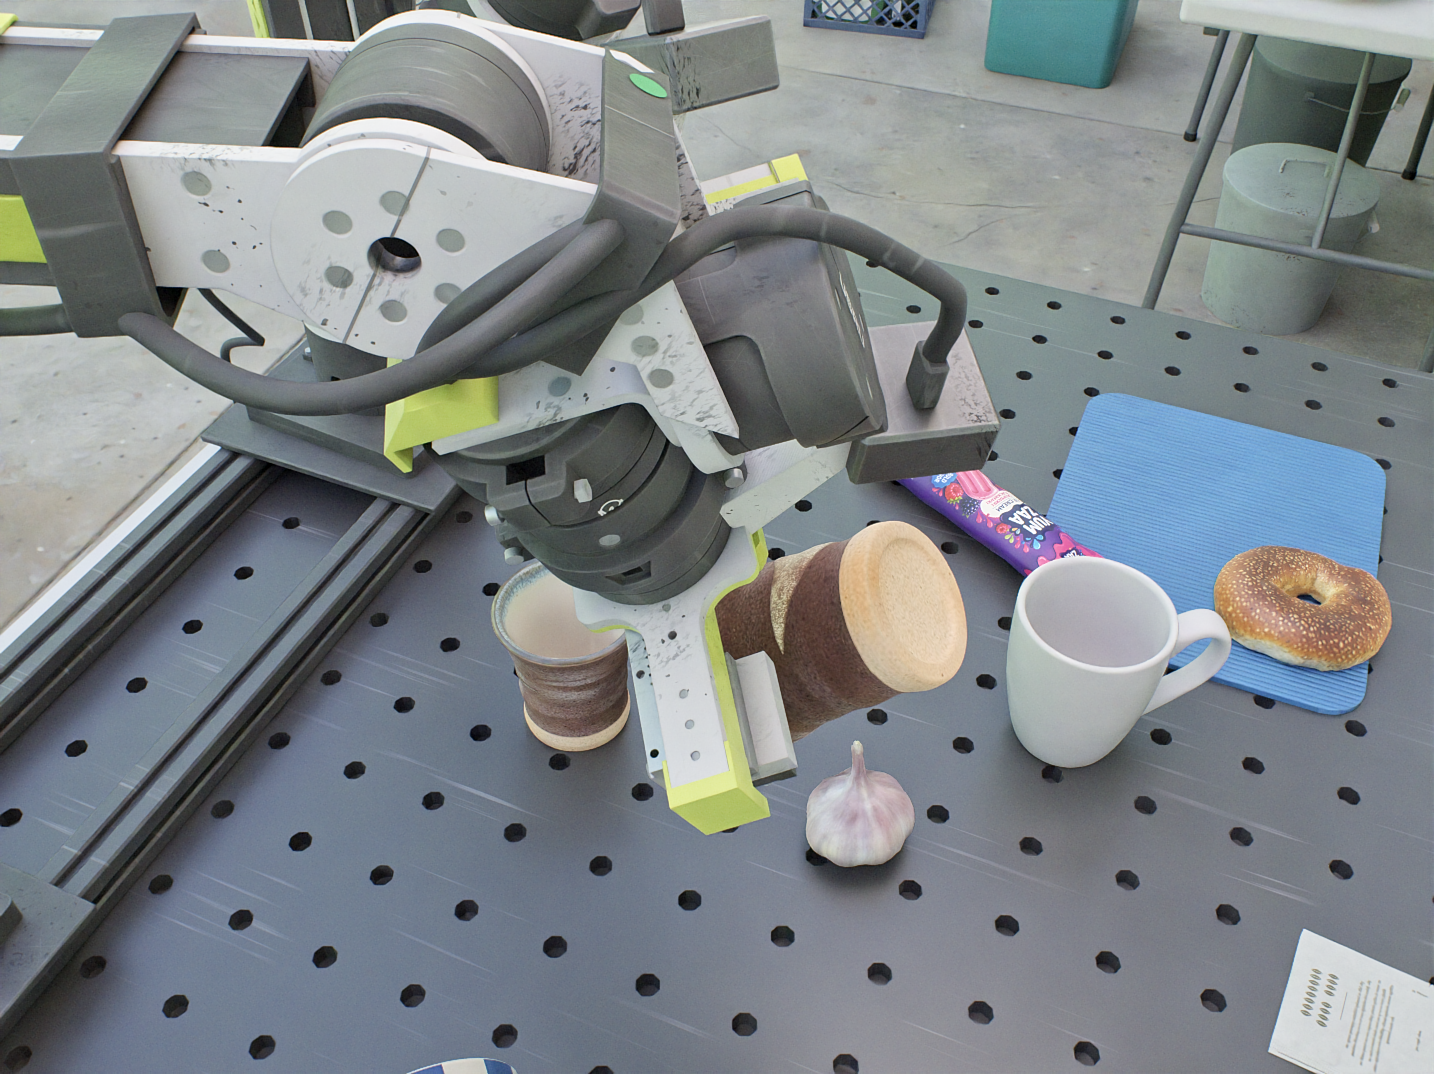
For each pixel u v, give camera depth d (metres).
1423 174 3.045
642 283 0.290
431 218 0.286
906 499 0.917
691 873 0.705
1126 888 0.712
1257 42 2.698
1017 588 0.856
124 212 0.285
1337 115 2.623
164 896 0.694
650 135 0.301
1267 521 0.896
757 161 3.078
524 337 0.301
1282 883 0.701
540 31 0.457
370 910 0.689
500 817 0.730
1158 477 0.928
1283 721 0.779
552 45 0.326
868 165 3.065
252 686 0.757
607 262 0.285
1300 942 0.675
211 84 0.311
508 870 0.706
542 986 0.659
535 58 0.329
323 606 0.802
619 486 0.361
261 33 0.736
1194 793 0.742
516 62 0.324
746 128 3.194
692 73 0.411
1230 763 0.757
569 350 0.306
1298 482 0.924
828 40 3.555
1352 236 2.447
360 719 0.779
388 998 0.654
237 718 0.744
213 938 0.677
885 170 3.049
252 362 2.517
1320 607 0.801
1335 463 0.939
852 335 0.332
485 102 0.301
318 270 0.295
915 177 3.025
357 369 0.873
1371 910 0.689
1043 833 0.723
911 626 0.466
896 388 0.384
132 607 0.828
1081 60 3.315
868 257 0.320
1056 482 0.930
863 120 3.225
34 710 0.774
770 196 0.322
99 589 0.819
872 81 3.386
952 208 2.928
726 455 0.343
